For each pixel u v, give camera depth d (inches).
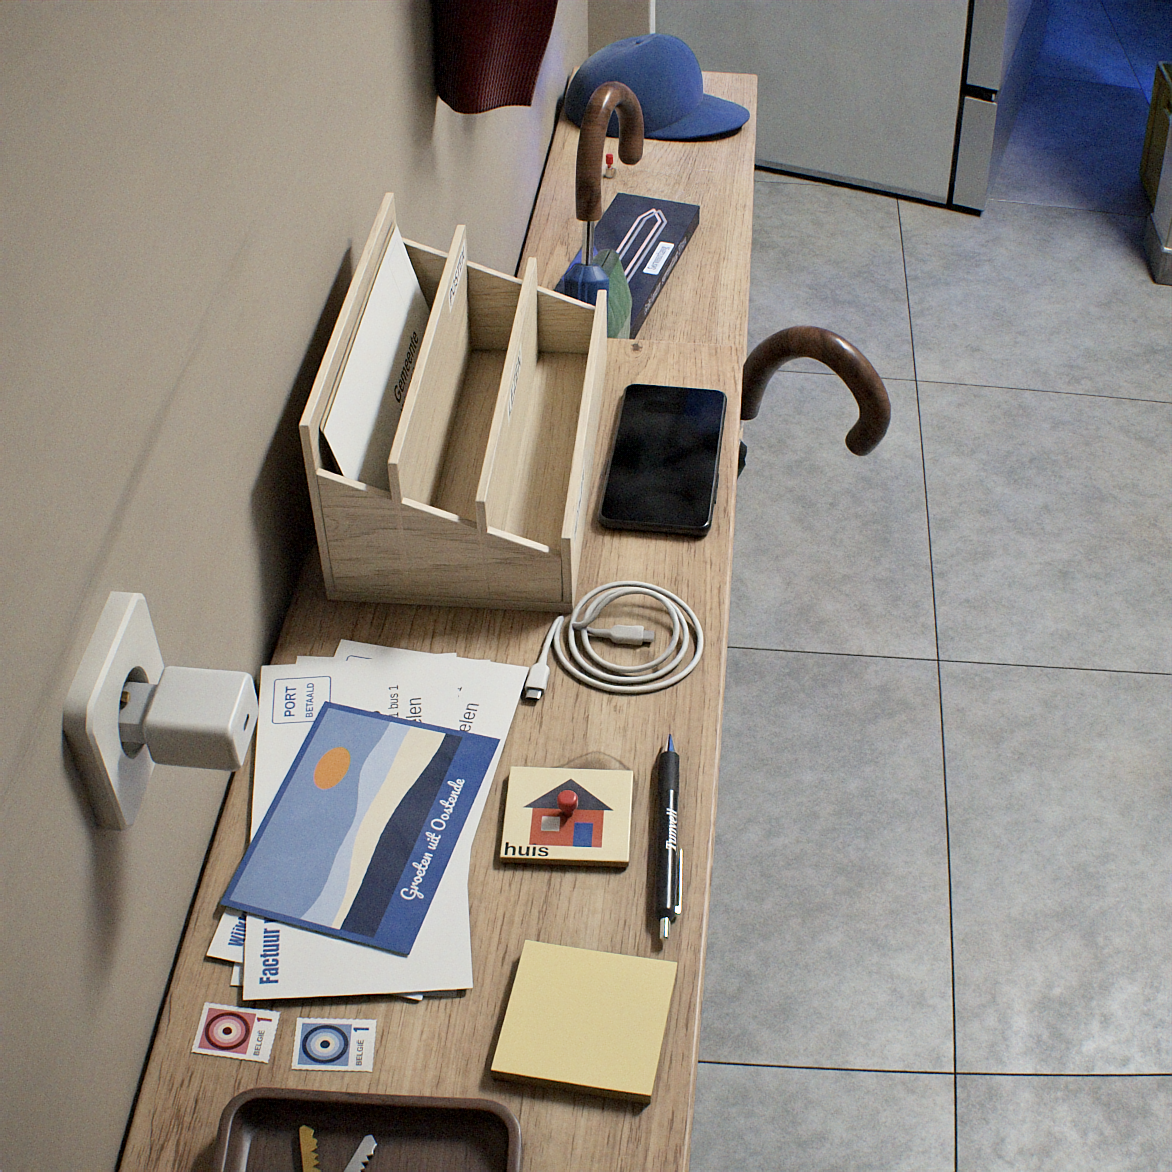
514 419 40.36
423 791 33.91
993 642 81.28
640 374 44.87
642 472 41.26
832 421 94.44
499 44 50.44
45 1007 24.81
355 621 37.94
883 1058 64.06
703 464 41.49
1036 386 97.15
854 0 103.91
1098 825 72.57
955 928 68.68
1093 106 126.45
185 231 29.50
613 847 32.82
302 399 39.06
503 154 67.94
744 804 73.96
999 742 76.41
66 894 25.73
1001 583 84.43
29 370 23.12
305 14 35.88
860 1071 63.68
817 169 114.28
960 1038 64.61
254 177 33.47
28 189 22.31
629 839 32.98
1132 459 92.06
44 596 24.37
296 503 39.23
